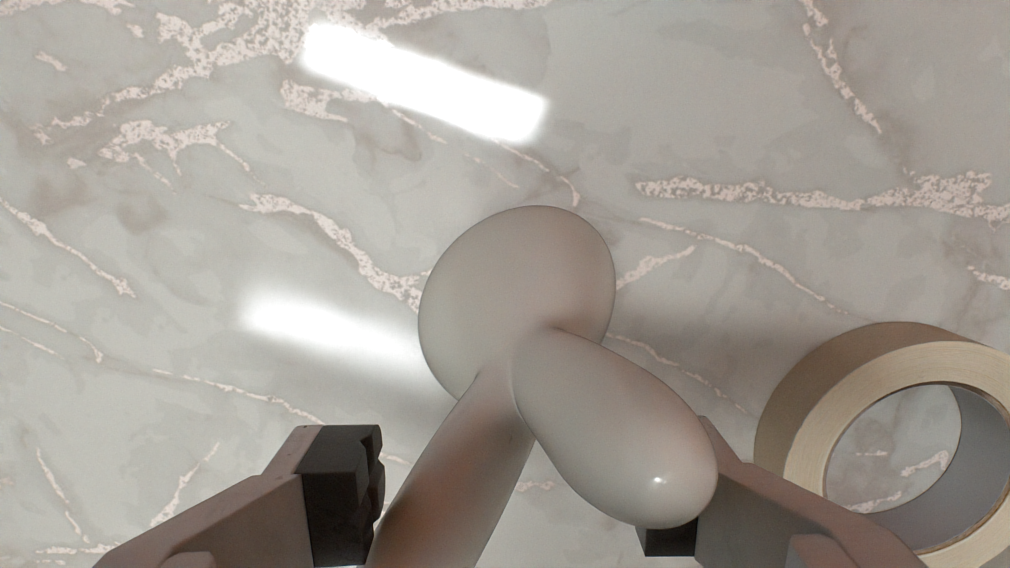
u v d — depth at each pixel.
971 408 0.227
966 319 0.226
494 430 0.106
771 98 0.203
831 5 0.195
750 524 0.075
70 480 0.235
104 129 0.200
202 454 0.233
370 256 0.214
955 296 0.223
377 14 0.193
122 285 0.214
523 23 0.194
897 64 0.201
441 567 0.085
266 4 0.191
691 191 0.210
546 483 0.240
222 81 0.197
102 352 0.221
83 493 0.236
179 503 0.239
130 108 0.198
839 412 0.206
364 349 0.223
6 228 0.208
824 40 0.198
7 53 0.193
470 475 0.097
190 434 0.231
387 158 0.205
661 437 0.062
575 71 0.199
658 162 0.207
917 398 0.234
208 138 0.202
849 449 0.239
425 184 0.207
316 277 0.215
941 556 0.223
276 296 0.217
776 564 0.073
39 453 0.231
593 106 0.202
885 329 0.217
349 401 0.229
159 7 0.191
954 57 0.200
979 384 0.205
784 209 0.213
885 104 0.204
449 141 0.204
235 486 0.077
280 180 0.206
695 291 0.220
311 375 0.225
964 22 0.198
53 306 0.216
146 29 0.192
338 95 0.199
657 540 0.085
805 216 0.214
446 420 0.112
